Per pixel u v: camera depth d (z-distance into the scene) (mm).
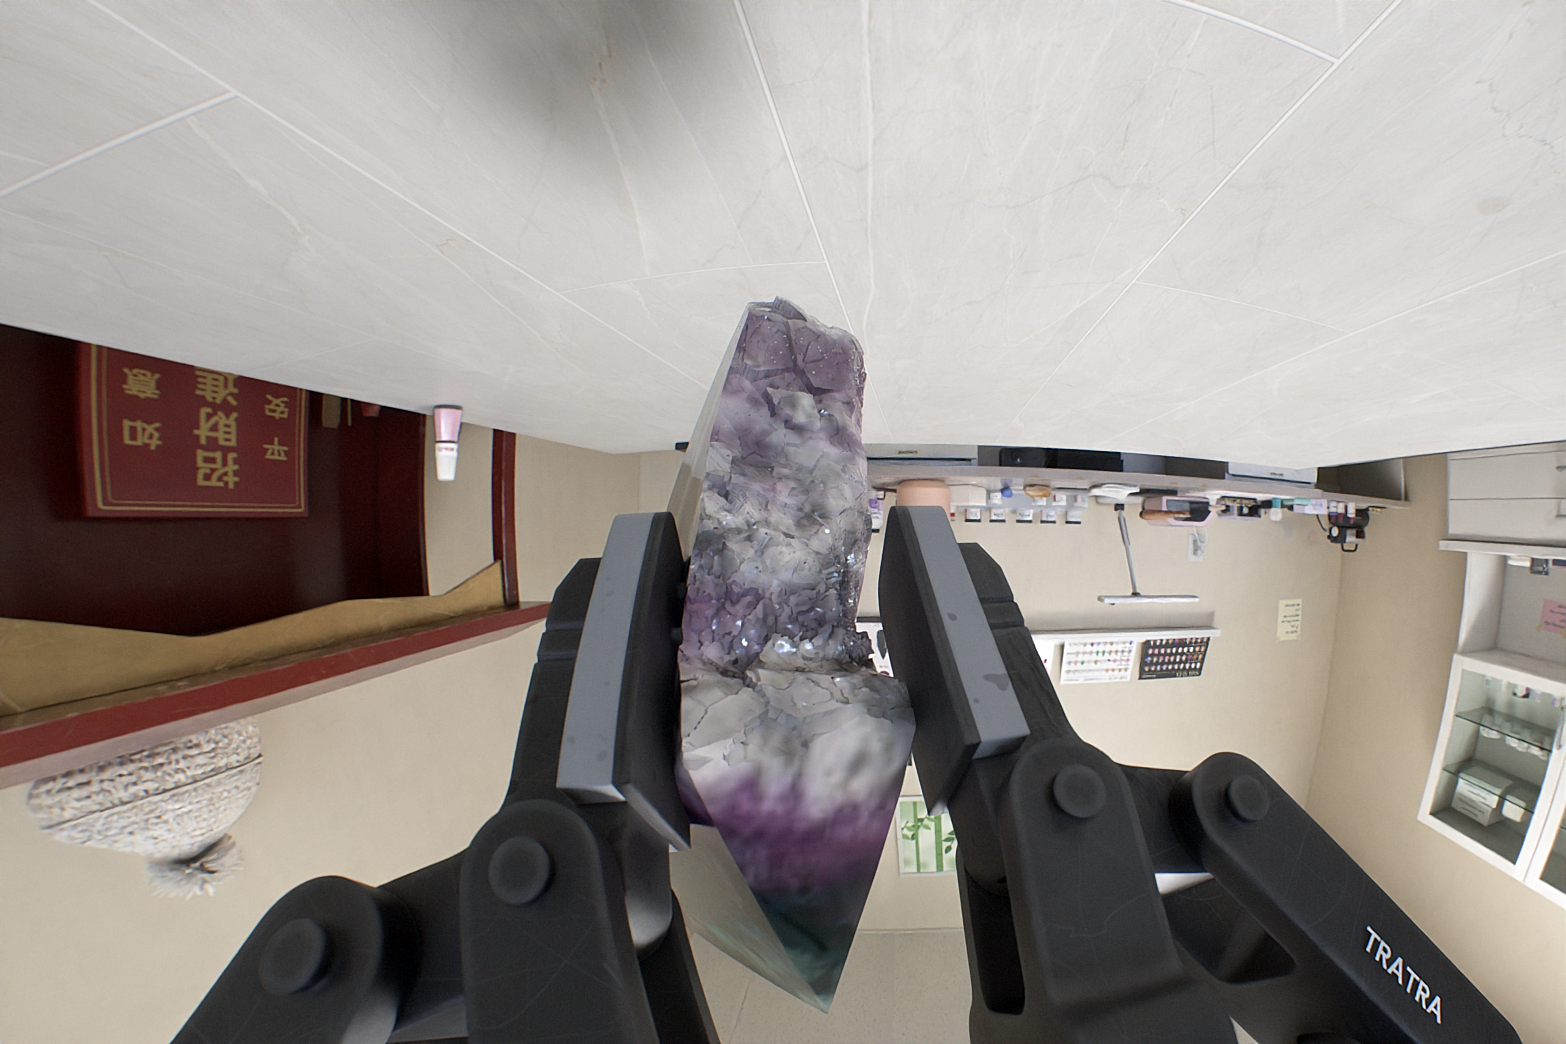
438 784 718
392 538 603
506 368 289
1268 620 2099
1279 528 2055
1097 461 1529
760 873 51
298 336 148
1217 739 2135
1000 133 136
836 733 55
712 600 58
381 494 588
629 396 425
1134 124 127
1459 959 1205
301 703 436
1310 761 2237
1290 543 2071
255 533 364
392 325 177
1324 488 2041
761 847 51
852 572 79
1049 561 1936
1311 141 118
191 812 223
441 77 65
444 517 782
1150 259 220
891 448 1259
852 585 78
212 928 247
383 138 73
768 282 240
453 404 339
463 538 845
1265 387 414
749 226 184
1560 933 876
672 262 202
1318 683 2183
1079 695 2017
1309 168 132
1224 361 360
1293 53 85
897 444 1260
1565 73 59
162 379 214
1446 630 1526
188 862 220
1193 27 84
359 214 95
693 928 75
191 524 278
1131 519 1959
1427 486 1601
